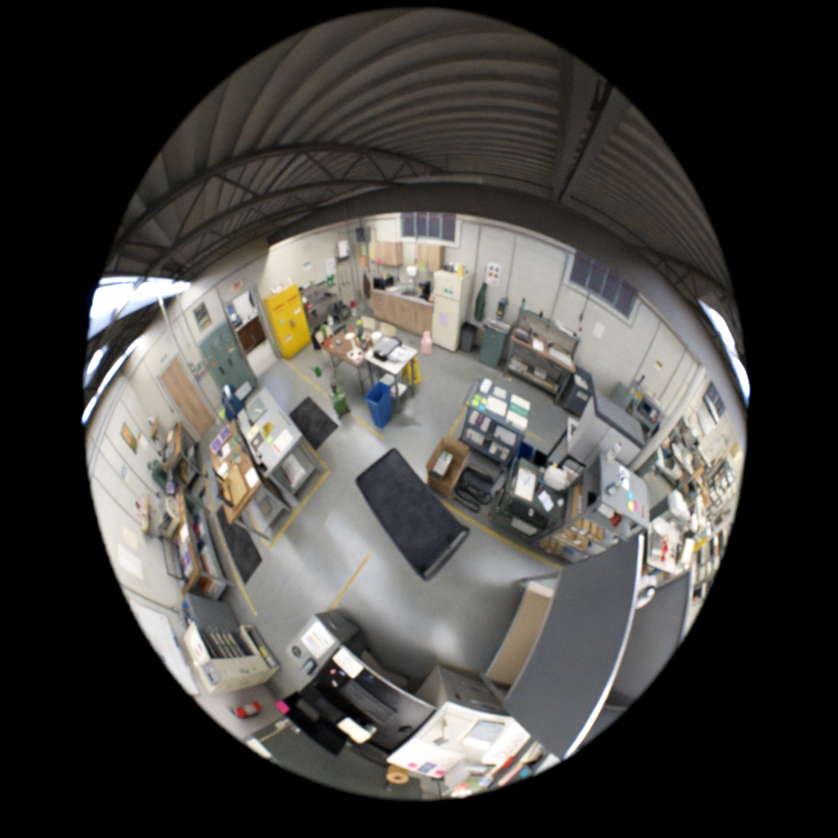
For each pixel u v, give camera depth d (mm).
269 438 2142
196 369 2446
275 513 2124
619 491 1014
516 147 657
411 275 4778
